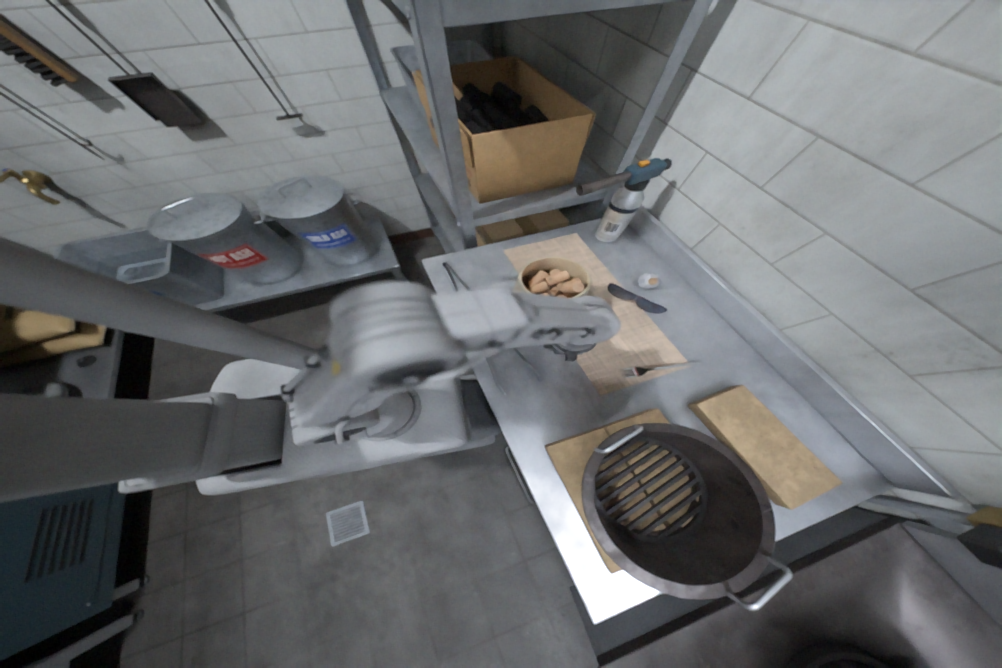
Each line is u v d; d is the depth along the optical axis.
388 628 0.979
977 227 0.323
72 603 0.853
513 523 1.124
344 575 1.047
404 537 1.102
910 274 0.384
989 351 0.353
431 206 1.281
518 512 1.141
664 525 0.432
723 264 0.623
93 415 0.261
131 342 1.510
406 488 1.182
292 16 0.813
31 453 0.221
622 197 0.614
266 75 0.912
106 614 0.997
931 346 0.396
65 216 1.115
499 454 1.245
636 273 0.707
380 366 0.146
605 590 0.419
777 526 0.456
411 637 0.968
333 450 0.445
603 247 0.749
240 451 0.388
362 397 0.236
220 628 0.980
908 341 0.414
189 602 1.012
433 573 1.050
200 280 1.214
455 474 1.207
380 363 0.145
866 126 0.362
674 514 0.439
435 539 1.099
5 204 1.021
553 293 0.554
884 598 0.435
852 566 0.454
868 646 0.410
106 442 0.264
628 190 0.601
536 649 0.954
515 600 1.014
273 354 0.403
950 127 0.311
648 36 0.554
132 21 0.739
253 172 1.174
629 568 0.328
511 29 0.932
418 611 1.000
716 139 0.525
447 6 0.332
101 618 0.992
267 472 0.431
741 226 0.553
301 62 0.908
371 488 1.182
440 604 1.009
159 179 1.094
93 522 0.965
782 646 0.410
